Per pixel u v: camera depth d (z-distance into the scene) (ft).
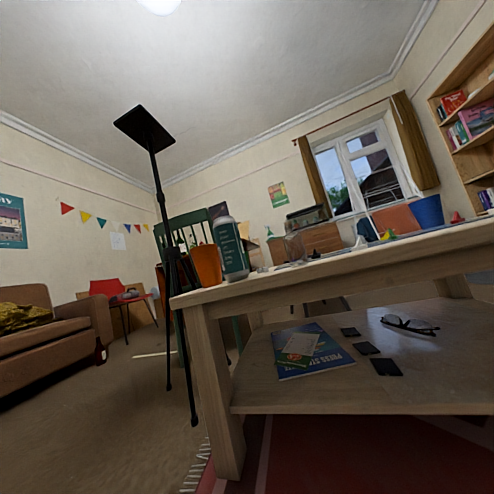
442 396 0.884
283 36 5.280
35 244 5.393
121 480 1.294
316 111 8.256
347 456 1.071
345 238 7.779
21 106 5.337
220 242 1.214
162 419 1.804
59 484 1.387
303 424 1.345
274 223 8.796
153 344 4.563
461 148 4.896
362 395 1.010
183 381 2.420
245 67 5.832
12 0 3.584
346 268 0.885
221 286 1.101
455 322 1.471
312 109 8.132
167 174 10.205
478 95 4.326
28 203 5.496
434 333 1.344
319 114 8.288
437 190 6.842
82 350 3.855
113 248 7.778
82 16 3.997
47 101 5.378
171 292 3.071
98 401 2.471
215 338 1.265
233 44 5.167
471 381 0.923
